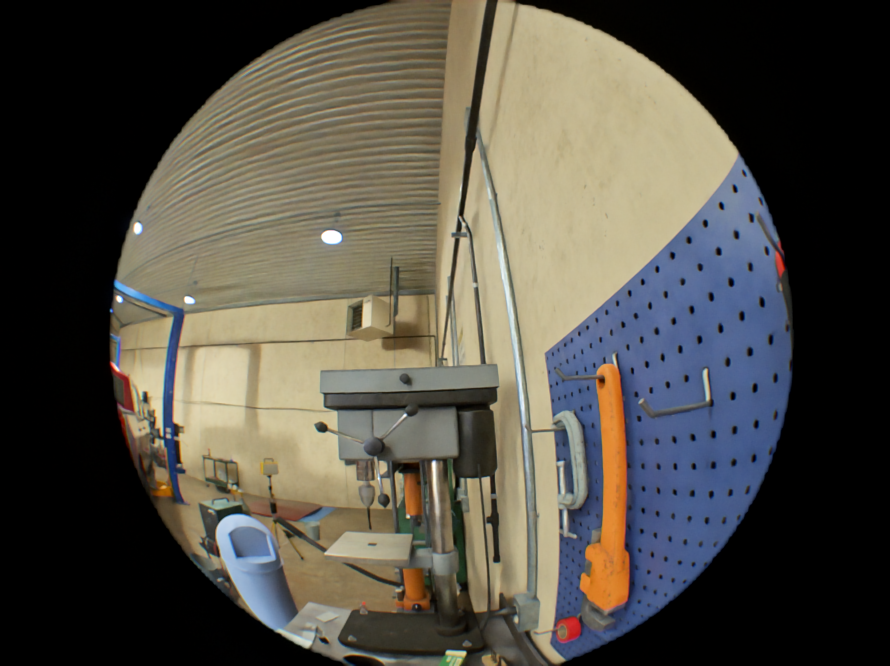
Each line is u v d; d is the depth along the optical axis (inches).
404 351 269.40
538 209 21.62
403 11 50.77
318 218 179.50
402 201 174.44
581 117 12.54
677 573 4.94
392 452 28.16
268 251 203.29
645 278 9.36
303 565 92.69
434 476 28.96
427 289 286.66
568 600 12.62
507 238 31.24
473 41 33.80
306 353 262.12
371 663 11.99
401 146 133.55
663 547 6.63
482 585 51.72
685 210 7.36
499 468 38.71
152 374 232.91
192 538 66.51
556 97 14.55
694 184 6.47
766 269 3.56
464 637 20.81
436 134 128.85
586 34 7.19
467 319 66.96
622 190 10.96
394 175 154.52
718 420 5.71
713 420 5.93
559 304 19.56
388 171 149.85
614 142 10.45
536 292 23.85
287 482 221.64
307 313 274.95
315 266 234.33
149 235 126.73
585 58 9.30
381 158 139.09
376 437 27.51
